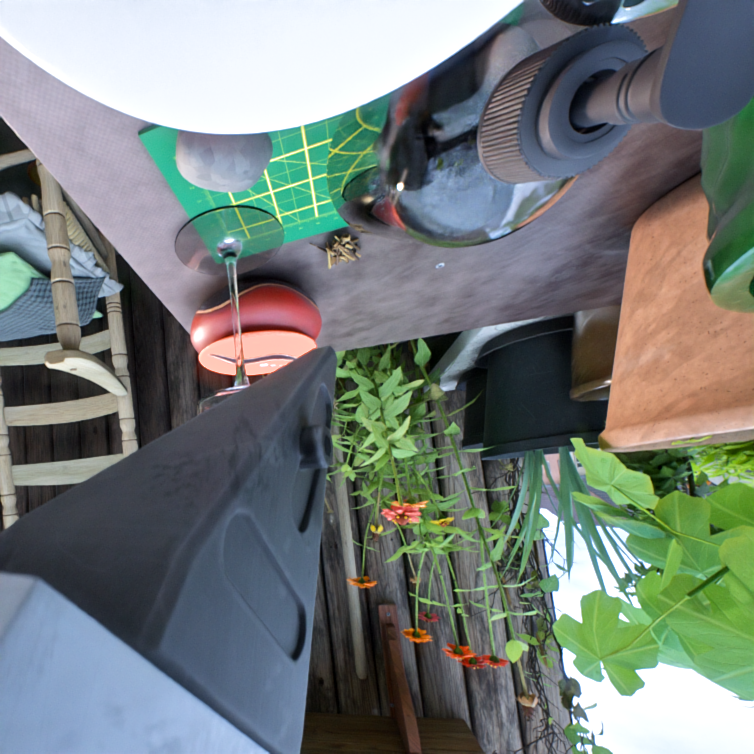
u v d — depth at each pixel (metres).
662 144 0.269
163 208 0.289
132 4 0.051
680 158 0.282
